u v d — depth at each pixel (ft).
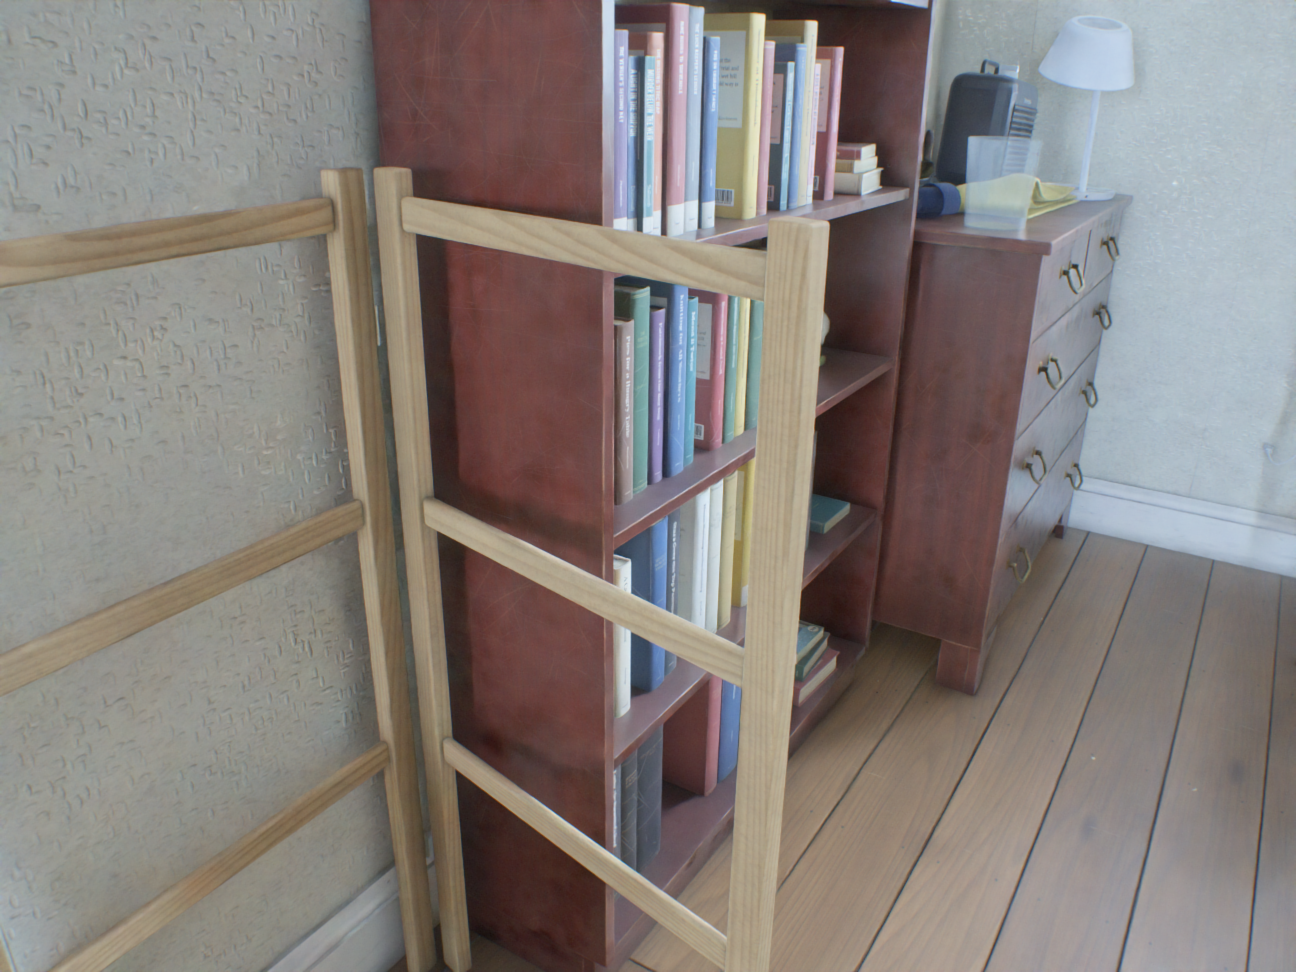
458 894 4.076
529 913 4.159
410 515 3.442
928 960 4.335
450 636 3.851
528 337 3.176
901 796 5.347
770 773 2.525
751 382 4.305
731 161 3.884
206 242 2.665
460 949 4.179
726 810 4.807
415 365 3.230
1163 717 6.019
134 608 2.713
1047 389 6.157
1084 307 6.756
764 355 2.181
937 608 6.166
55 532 2.670
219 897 3.433
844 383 5.063
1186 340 7.698
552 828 3.372
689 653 2.641
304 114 3.062
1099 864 4.874
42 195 2.453
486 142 3.022
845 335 5.643
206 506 3.068
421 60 3.055
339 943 3.948
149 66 2.612
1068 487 7.978
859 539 6.006
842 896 4.683
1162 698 6.207
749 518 4.632
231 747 3.347
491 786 3.591
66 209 2.512
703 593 4.356
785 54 4.049
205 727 3.237
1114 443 8.234
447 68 3.012
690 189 3.566
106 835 2.996
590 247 2.494
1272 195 7.085
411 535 3.474
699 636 2.599
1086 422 8.095
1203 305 7.556
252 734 3.415
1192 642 6.833
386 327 3.230
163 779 3.136
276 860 3.633
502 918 4.299
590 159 2.848
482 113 2.996
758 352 4.293
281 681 3.478
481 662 3.802
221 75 2.796
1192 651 6.734
